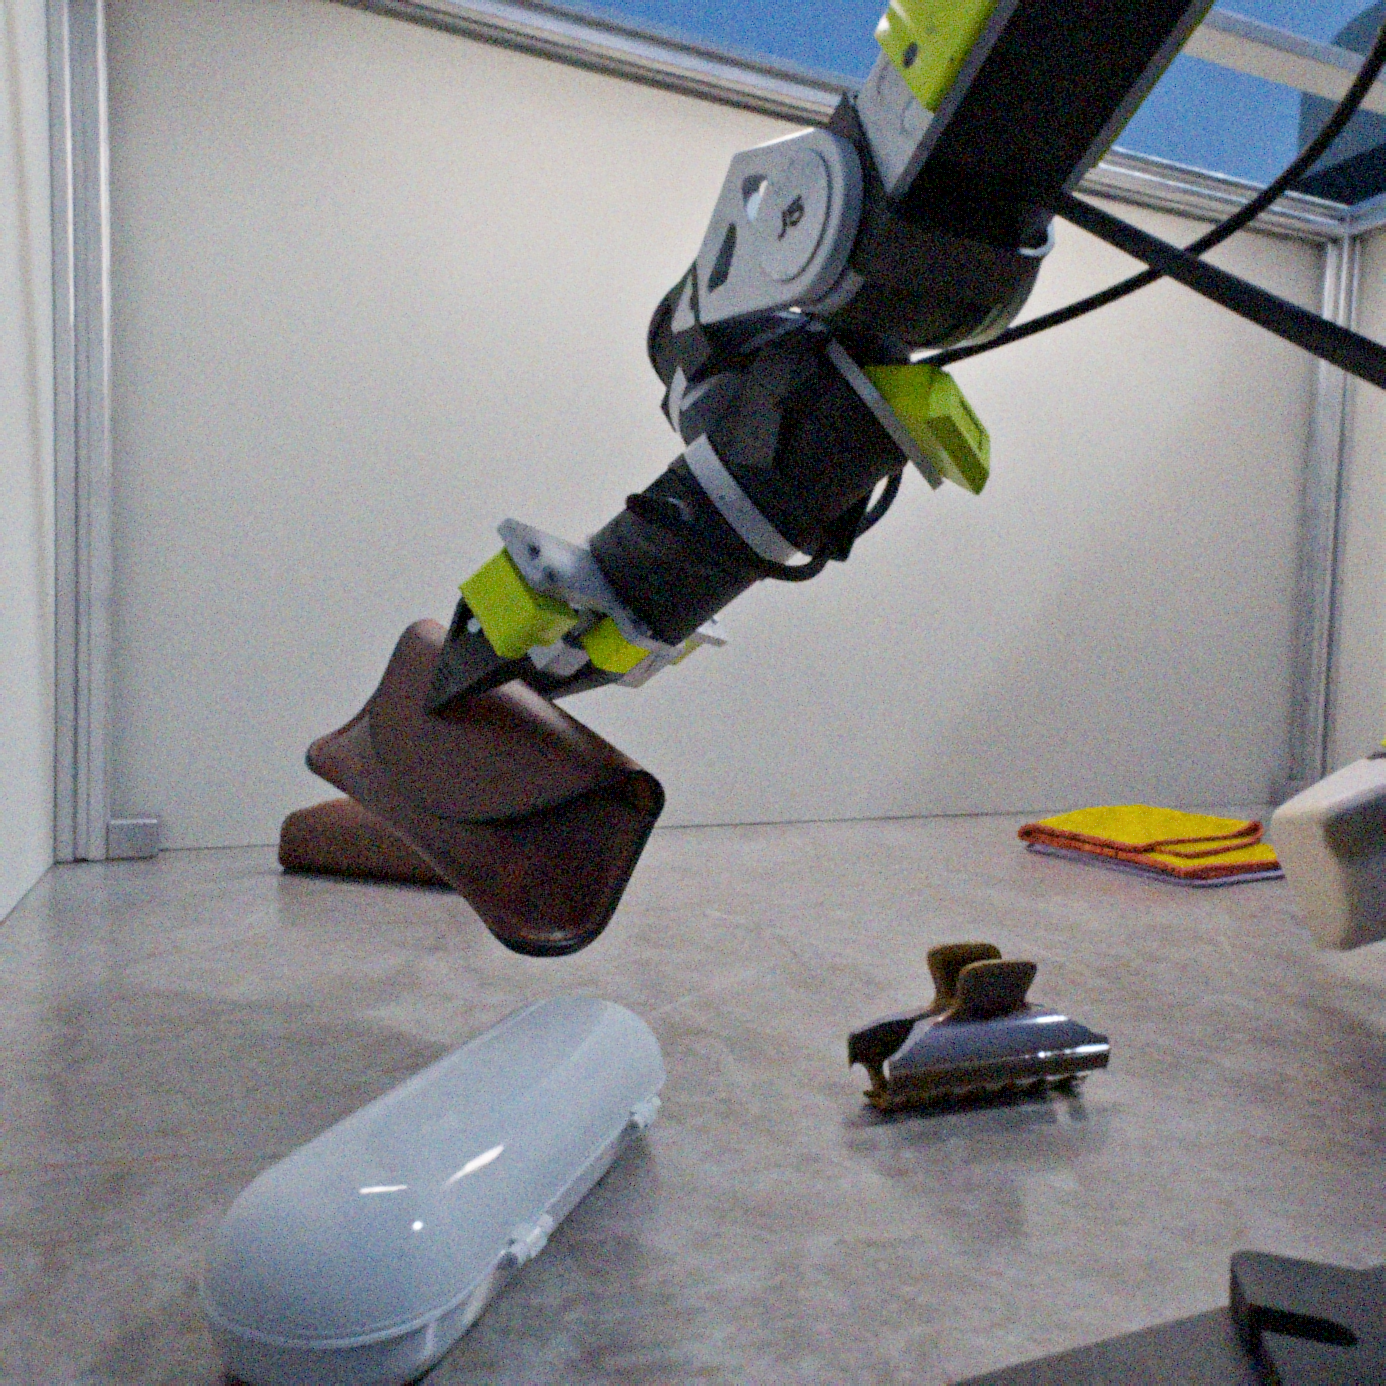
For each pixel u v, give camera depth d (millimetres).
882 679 997
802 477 365
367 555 809
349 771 431
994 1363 233
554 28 817
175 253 750
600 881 399
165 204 747
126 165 737
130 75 736
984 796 1050
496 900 389
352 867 685
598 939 557
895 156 295
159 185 745
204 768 772
